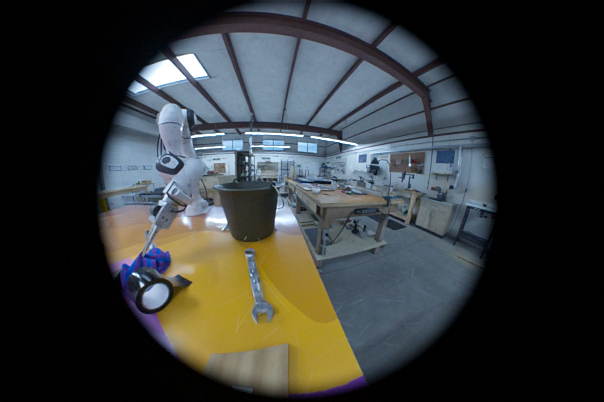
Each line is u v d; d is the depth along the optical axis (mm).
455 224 1504
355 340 511
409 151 2630
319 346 128
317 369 92
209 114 4007
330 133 6072
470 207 1063
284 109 4064
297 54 1706
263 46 1440
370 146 4225
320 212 1185
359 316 689
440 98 1437
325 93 3115
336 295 923
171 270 233
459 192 1443
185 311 147
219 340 118
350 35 1037
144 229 383
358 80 2271
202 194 1487
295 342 136
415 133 2348
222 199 402
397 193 2705
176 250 319
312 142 8212
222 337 125
